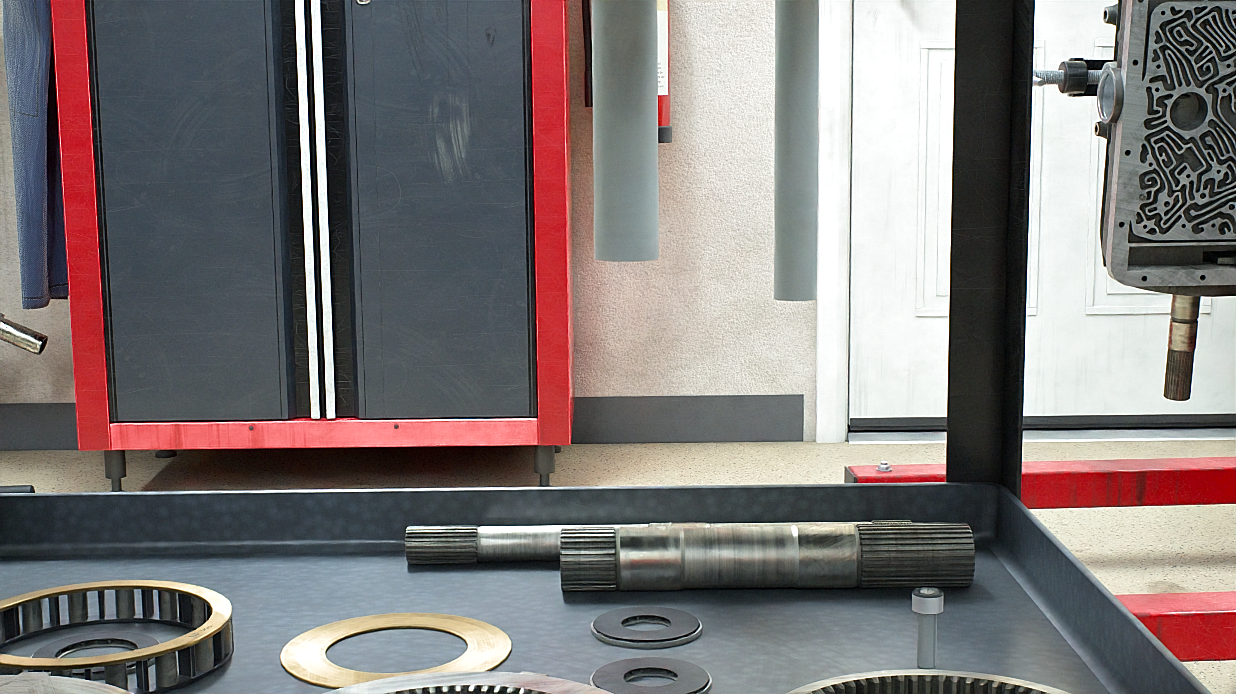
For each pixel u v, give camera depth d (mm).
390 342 2991
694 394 3487
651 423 3493
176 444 3017
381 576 849
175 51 2909
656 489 896
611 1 865
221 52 2910
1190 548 2679
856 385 3488
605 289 3451
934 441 3473
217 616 730
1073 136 3410
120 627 774
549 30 2906
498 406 3011
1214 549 2672
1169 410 3500
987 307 886
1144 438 3476
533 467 3291
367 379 3002
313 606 802
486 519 898
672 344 3470
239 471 3284
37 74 2961
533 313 2984
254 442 3018
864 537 812
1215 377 3489
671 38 3372
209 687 695
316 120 2924
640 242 885
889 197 3427
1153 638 646
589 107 3393
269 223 2957
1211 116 2058
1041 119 3401
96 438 3014
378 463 3340
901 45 3379
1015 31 861
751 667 712
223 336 2988
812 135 878
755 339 3469
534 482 3168
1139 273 2109
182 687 696
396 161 2941
